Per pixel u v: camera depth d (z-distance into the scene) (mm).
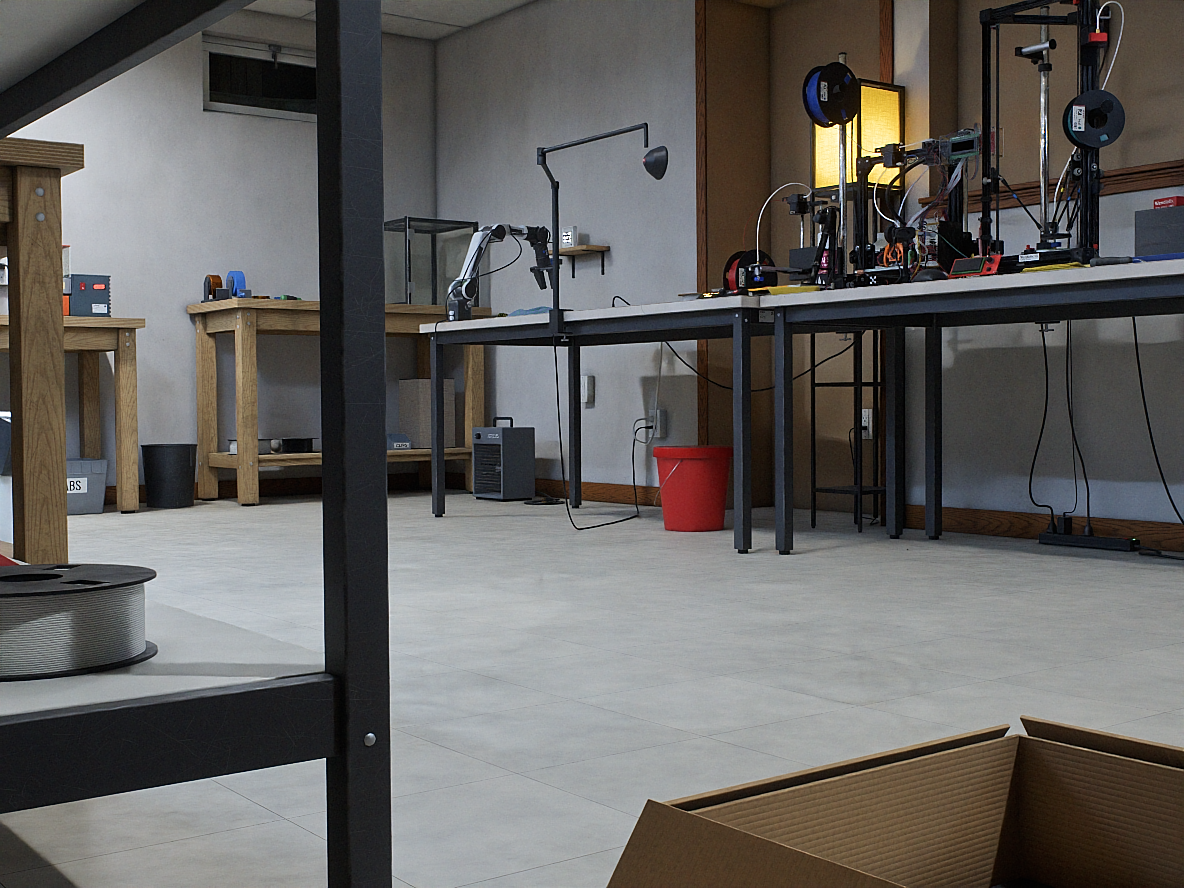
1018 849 1091
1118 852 1024
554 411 6633
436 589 3466
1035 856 1080
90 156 6359
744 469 4190
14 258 2341
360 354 1077
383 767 1095
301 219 6972
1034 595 3277
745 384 4186
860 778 984
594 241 6358
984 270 3726
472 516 5615
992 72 4821
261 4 6695
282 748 1054
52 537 2361
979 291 3590
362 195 1075
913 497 4946
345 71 1065
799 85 5816
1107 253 4324
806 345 5820
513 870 1396
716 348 5798
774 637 2735
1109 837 1029
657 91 5986
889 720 2028
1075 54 4566
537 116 6683
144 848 1474
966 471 4763
